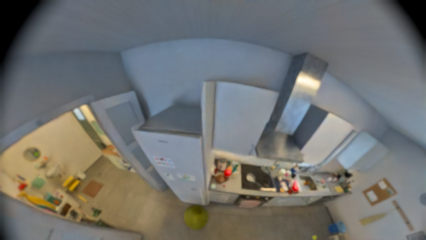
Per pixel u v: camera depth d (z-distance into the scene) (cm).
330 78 59.6
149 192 183.4
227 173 126.5
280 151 87.2
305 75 52.3
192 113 86.8
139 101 102.0
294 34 29.3
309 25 18.8
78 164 148.8
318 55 38.4
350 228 101.6
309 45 32.9
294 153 87.3
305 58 44.2
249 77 78.3
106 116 64.0
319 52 34.6
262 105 66.9
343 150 116.4
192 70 77.7
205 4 20.2
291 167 165.4
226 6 21.1
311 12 12.4
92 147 190.0
